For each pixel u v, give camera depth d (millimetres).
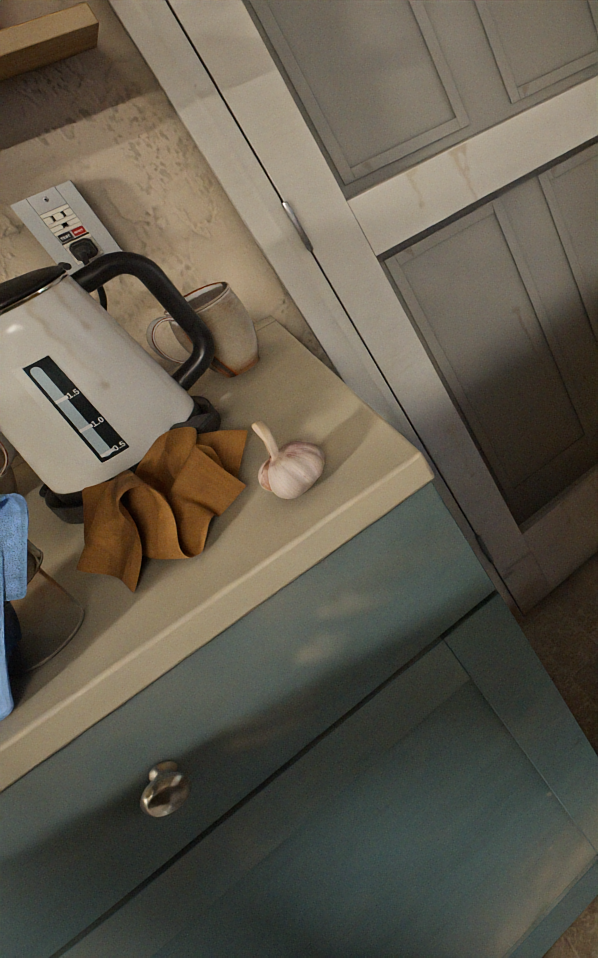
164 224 898
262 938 618
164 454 594
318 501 537
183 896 548
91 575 558
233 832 560
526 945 863
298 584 532
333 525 519
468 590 638
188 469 559
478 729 710
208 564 515
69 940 500
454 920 775
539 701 743
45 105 793
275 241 967
